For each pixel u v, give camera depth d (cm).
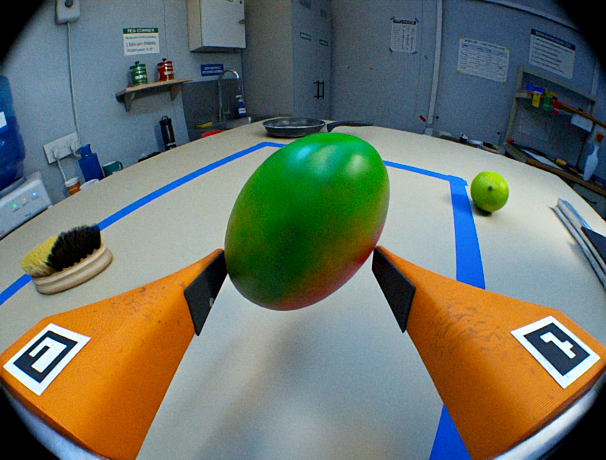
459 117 151.3
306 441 9.8
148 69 90.4
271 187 6.7
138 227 28.2
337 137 6.8
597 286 14.7
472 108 141.6
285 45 122.6
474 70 125.1
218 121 146.2
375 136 70.6
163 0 76.2
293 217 6.3
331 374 13.5
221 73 123.3
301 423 10.8
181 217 30.2
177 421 10.1
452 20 112.2
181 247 24.7
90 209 33.6
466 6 99.5
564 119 95.3
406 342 15.1
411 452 8.5
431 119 163.0
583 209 32.8
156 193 37.3
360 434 10.0
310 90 156.8
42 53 41.0
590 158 67.9
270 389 12.6
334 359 14.4
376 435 9.8
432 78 147.0
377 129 81.7
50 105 54.6
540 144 117.3
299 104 150.2
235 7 103.2
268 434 10.1
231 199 34.2
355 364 14.0
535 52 87.8
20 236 25.9
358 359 14.3
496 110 130.9
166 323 5.2
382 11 134.7
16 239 25.0
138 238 26.1
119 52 72.7
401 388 12.2
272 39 123.8
